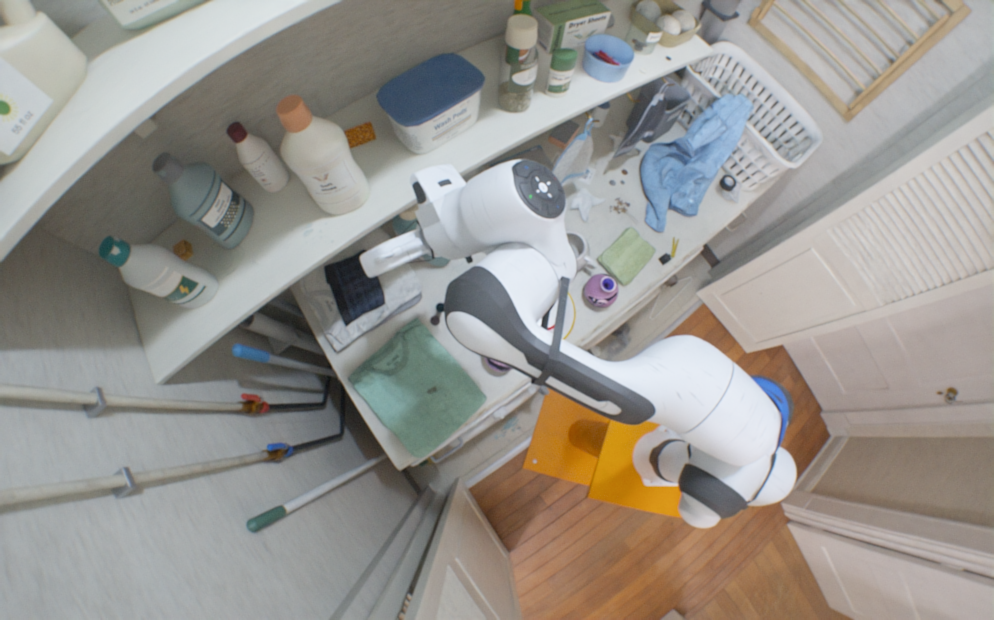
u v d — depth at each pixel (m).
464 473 1.806
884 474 1.310
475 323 0.377
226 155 0.619
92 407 0.366
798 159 1.033
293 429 1.012
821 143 1.118
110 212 0.504
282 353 1.285
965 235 0.659
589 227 1.185
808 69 0.975
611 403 0.375
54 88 0.203
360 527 0.976
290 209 0.655
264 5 0.253
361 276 1.055
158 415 0.523
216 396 0.741
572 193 1.214
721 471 0.421
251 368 0.990
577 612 1.623
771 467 0.421
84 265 0.491
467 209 0.412
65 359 0.368
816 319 1.415
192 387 0.671
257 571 0.507
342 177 0.563
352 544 0.868
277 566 0.563
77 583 0.217
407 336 1.060
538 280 0.407
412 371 1.038
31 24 0.159
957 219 0.657
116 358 0.485
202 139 0.551
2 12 0.140
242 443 0.731
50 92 0.201
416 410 1.007
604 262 1.132
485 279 0.383
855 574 1.271
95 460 0.340
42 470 0.253
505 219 0.387
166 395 0.574
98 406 0.368
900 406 1.346
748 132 1.056
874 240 0.968
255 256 0.629
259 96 0.567
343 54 0.609
